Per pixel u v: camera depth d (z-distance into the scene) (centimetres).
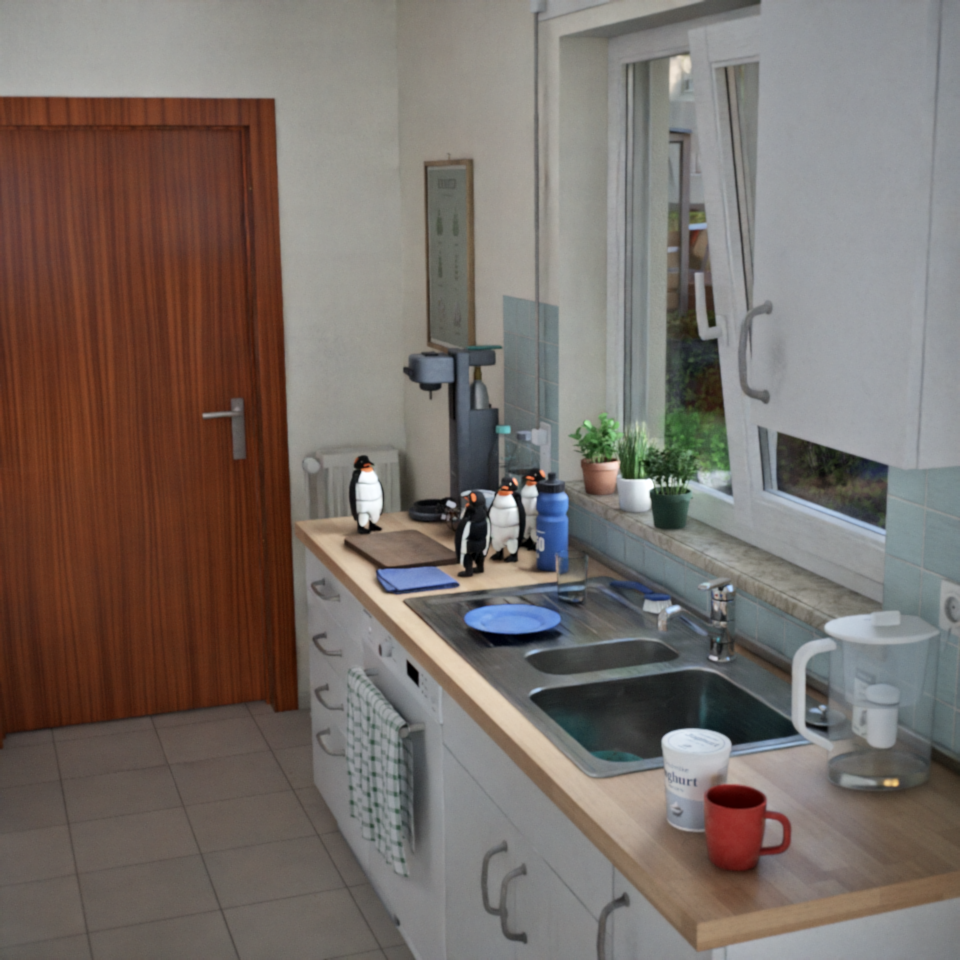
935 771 223.3
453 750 278.3
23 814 423.9
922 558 229.4
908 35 169.5
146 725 492.2
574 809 214.5
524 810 242.7
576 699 263.6
